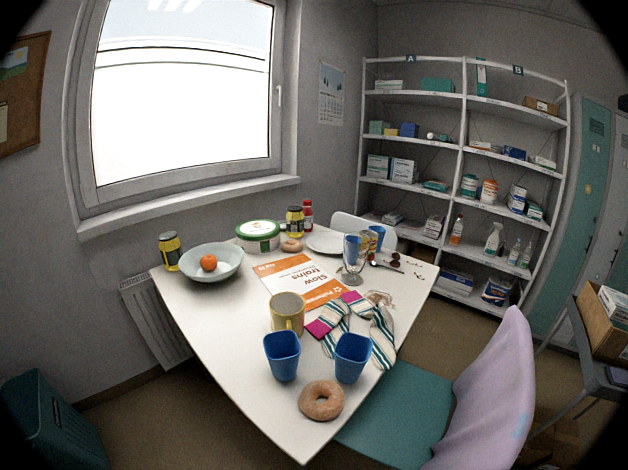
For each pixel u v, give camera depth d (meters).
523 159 0.969
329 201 1.716
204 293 0.613
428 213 1.878
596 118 0.376
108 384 0.654
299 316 0.452
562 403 0.443
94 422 0.463
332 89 1.355
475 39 1.025
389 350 0.442
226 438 0.690
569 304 0.375
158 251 0.833
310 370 0.407
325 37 1.139
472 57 1.128
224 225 1.073
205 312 0.541
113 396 0.667
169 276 0.672
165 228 0.836
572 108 0.550
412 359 1.151
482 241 1.590
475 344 1.173
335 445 0.703
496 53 0.965
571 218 0.713
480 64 0.895
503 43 0.870
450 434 0.360
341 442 0.440
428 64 1.409
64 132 0.407
